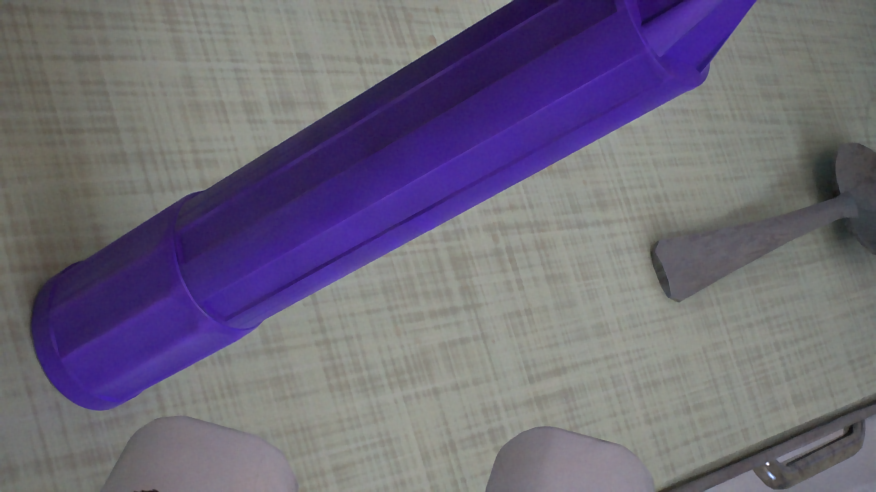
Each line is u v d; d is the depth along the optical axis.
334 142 0.166
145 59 0.229
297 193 0.169
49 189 0.207
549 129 0.153
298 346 0.234
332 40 0.265
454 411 0.257
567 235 0.301
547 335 0.285
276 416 0.225
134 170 0.220
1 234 0.198
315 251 0.171
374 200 0.164
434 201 0.163
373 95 0.164
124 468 0.079
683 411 0.313
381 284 0.253
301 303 0.237
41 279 0.201
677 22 0.144
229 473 0.079
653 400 0.305
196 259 0.178
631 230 0.321
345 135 0.166
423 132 0.158
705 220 0.348
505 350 0.273
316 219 0.168
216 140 0.235
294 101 0.252
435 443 0.250
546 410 0.277
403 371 0.250
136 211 0.218
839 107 0.433
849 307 0.393
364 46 0.272
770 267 0.365
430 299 0.262
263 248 0.173
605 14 0.145
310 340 0.236
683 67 0.148
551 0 0.149
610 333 0.301
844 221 0.393
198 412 0.214
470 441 0.257
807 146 0.406
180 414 0.211
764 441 0.335
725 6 0.144
